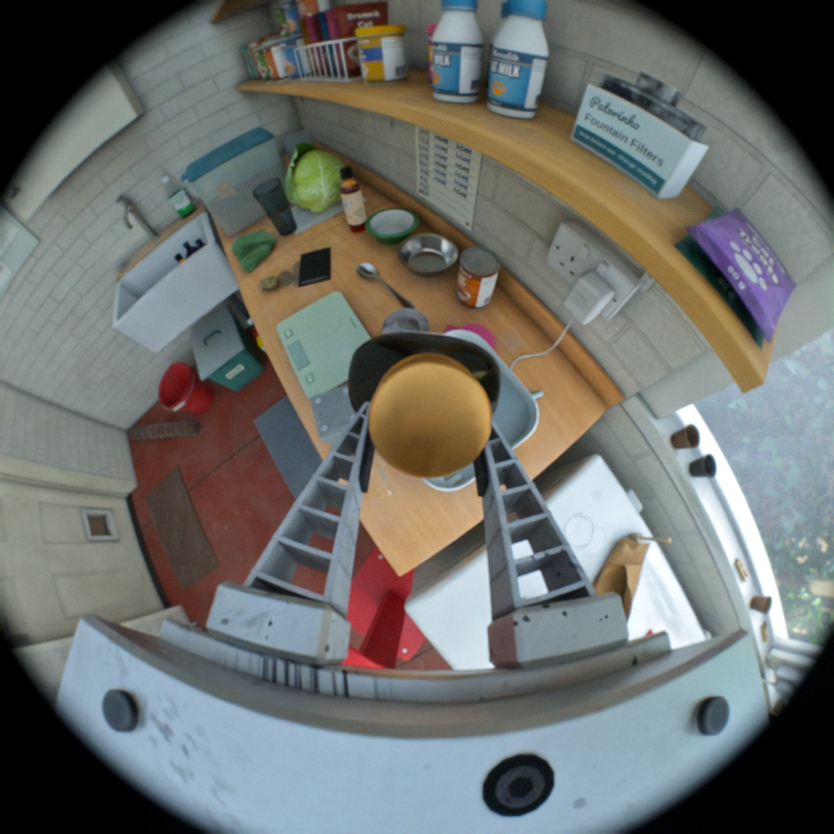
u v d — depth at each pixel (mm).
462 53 138
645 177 137
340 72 265
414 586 516
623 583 408
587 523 459
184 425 1366
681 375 328
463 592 435
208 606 1126
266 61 296
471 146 181
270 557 53
